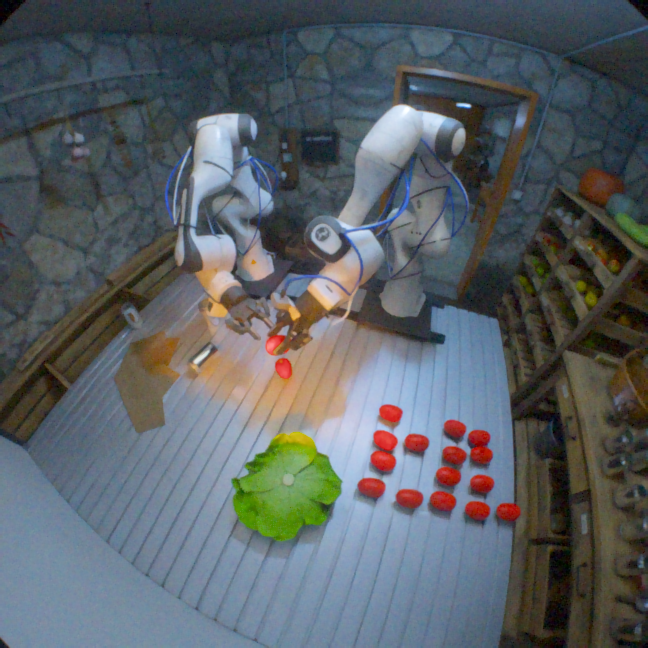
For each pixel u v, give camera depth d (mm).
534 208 1647
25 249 854
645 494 446
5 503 265
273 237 2845
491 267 2165
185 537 501
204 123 587
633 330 890
